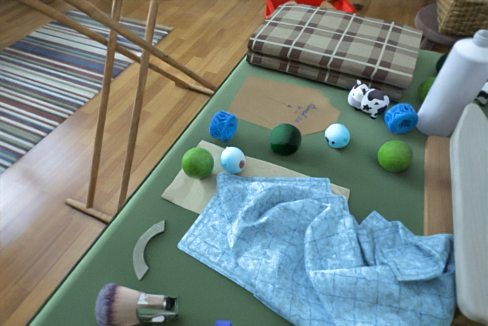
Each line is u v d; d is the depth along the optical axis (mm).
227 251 544
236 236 530
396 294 442
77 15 2101
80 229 1077
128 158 1009
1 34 1966
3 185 1205
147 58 938
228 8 2139
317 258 508
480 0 893
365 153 687
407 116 676
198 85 1588
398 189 625
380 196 615
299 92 827
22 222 1099
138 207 610
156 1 899
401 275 447
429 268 454
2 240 1056
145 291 507
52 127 1401
